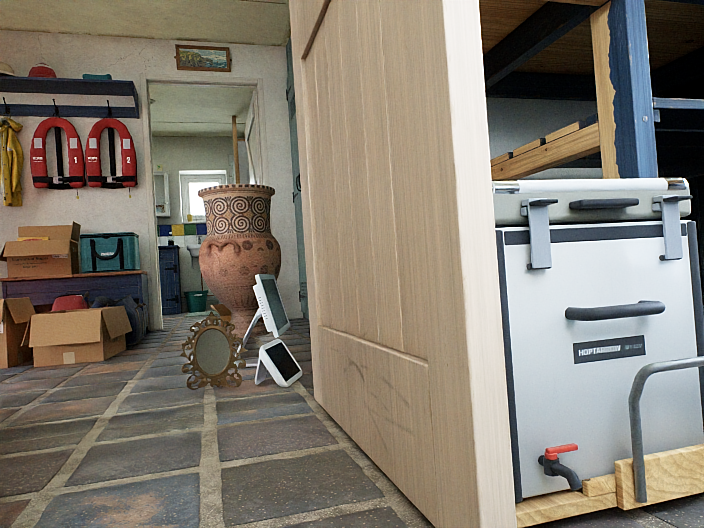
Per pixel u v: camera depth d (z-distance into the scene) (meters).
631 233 0.660
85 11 3.576
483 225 0.524
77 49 3.881
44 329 2.332
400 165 0.690
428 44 0.561
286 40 4.206
